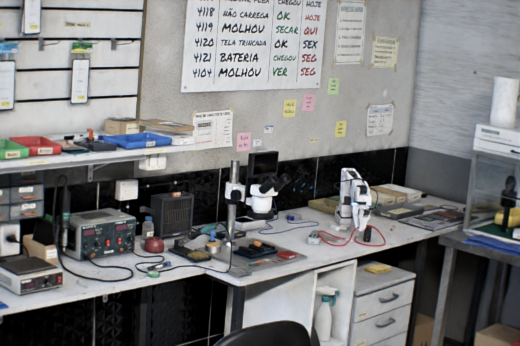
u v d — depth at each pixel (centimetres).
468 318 432.7
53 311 311.3
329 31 390.9
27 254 280.4
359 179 351.7
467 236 367.0
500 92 362.8
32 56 284.5
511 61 405.0
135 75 317.0
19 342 302.4
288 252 320.6
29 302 252.8
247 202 316.2
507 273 415.2
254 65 360.7
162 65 327.4
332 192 412.9
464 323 434.6
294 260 315.8
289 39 372.5
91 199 314.9
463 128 427.4
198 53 338.0
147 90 324.6
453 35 426.6
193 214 352.2
